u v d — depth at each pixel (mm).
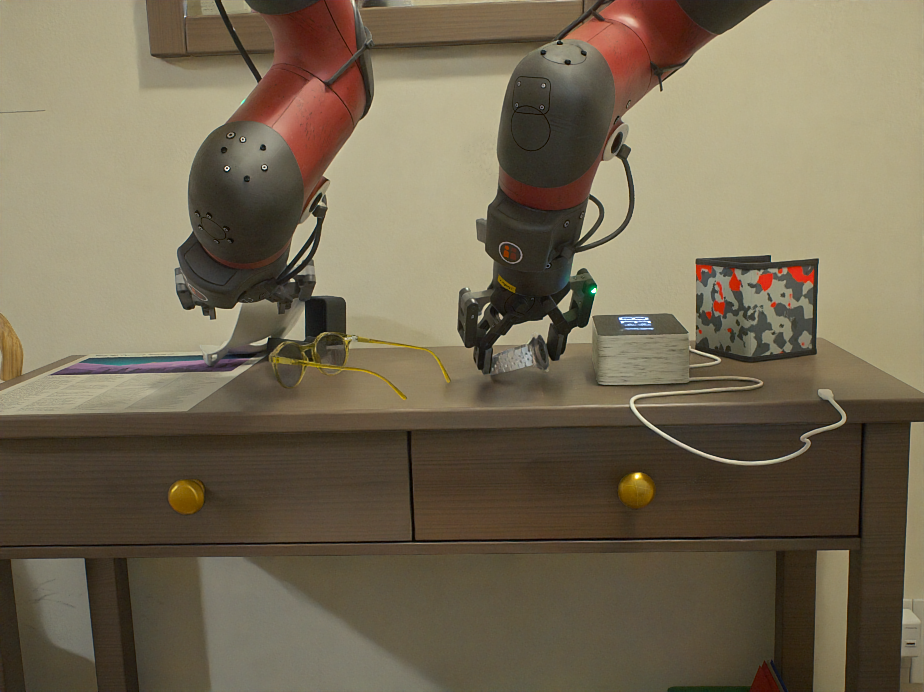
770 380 985
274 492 958
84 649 1369
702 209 1221
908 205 1206
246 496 961
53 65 1237
